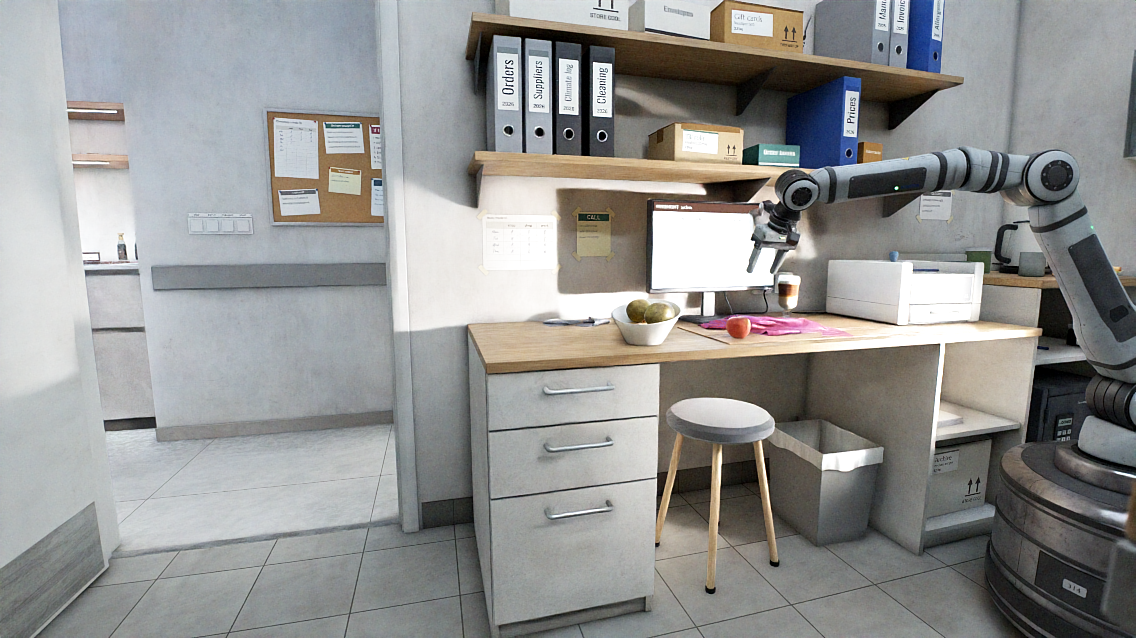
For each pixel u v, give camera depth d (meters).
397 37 1.577
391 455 2.458
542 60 1.435
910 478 1.653
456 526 1.828
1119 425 1.213
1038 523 1.183
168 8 2.386
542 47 1.430
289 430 2.770
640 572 1.346
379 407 2.895
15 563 1.203
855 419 1.871
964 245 2.341
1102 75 1.980
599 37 1.478
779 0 1.929
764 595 1.455
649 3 1.524
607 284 1.884
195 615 1.357
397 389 1.716
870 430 1.806
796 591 1.470
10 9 1.230
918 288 1.683
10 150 1.233
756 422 1.488
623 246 1.882
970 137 2.271
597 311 1.887
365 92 2.670
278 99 2.565
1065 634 1.116
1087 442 1.221
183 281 2.536
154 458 2.391
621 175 1.725
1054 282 1.670
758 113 1.964
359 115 2.663
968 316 1.743
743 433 1.437
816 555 1.645
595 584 1.313
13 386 1.226
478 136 1.694
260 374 2.704
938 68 1.822
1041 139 2.208
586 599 1.312
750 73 1.777
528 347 1.336
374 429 2.812
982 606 1.388
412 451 1.753
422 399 1.754
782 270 2.083
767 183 1.920
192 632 1.295
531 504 1.236
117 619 1.332
